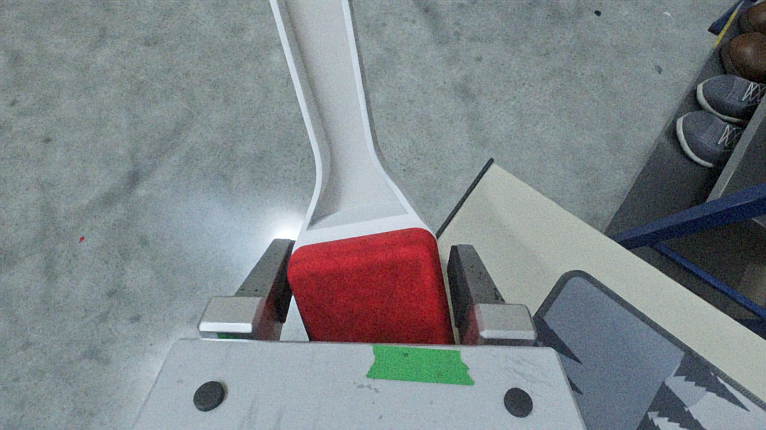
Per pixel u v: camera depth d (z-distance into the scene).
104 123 1.195
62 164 1.160
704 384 0.203
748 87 0.992
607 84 1.231
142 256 1.088
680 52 1.262
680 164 1.010
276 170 1.155
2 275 1.074
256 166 1.158
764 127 0.642
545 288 0.220
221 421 0.079
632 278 0.221
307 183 1.144
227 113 1.204
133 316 1.045
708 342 0.212
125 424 0.977
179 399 0.082
